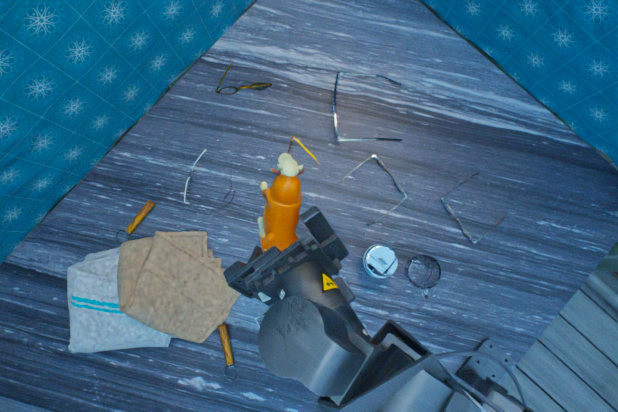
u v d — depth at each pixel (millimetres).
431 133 780
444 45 799
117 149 781
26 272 757
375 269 678
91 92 630
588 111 715
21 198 681
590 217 761
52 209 850
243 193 770
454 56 797
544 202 764
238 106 789
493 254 755
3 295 753
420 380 273
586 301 1574
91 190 773
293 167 424
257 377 734
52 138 630
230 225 764
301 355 257
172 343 741
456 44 799
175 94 792
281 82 793
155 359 738
